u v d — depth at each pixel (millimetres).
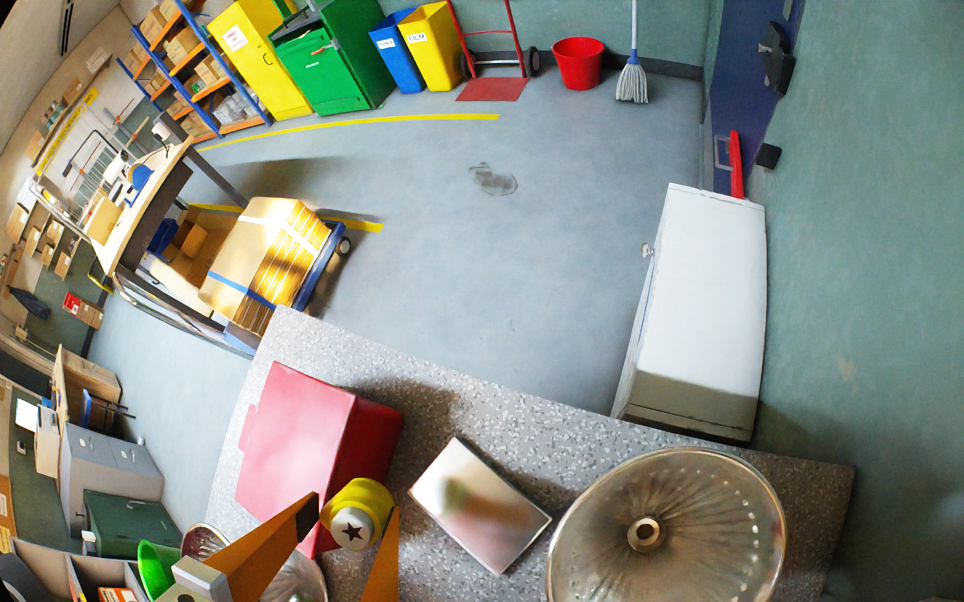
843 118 258
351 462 209
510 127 1753
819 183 337
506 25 1786
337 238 1475
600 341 1194
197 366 1565
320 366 312
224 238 1582
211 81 2171
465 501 228
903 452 125
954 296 102
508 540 211
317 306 1515
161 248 1635
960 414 79
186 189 2719
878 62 160
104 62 1373
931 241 129
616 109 1675
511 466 244
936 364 114
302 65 1820
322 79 1931
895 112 155
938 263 121
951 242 105
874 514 130
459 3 1693
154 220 1005
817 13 258
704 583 137
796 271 396
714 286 520
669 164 1455
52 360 1512
